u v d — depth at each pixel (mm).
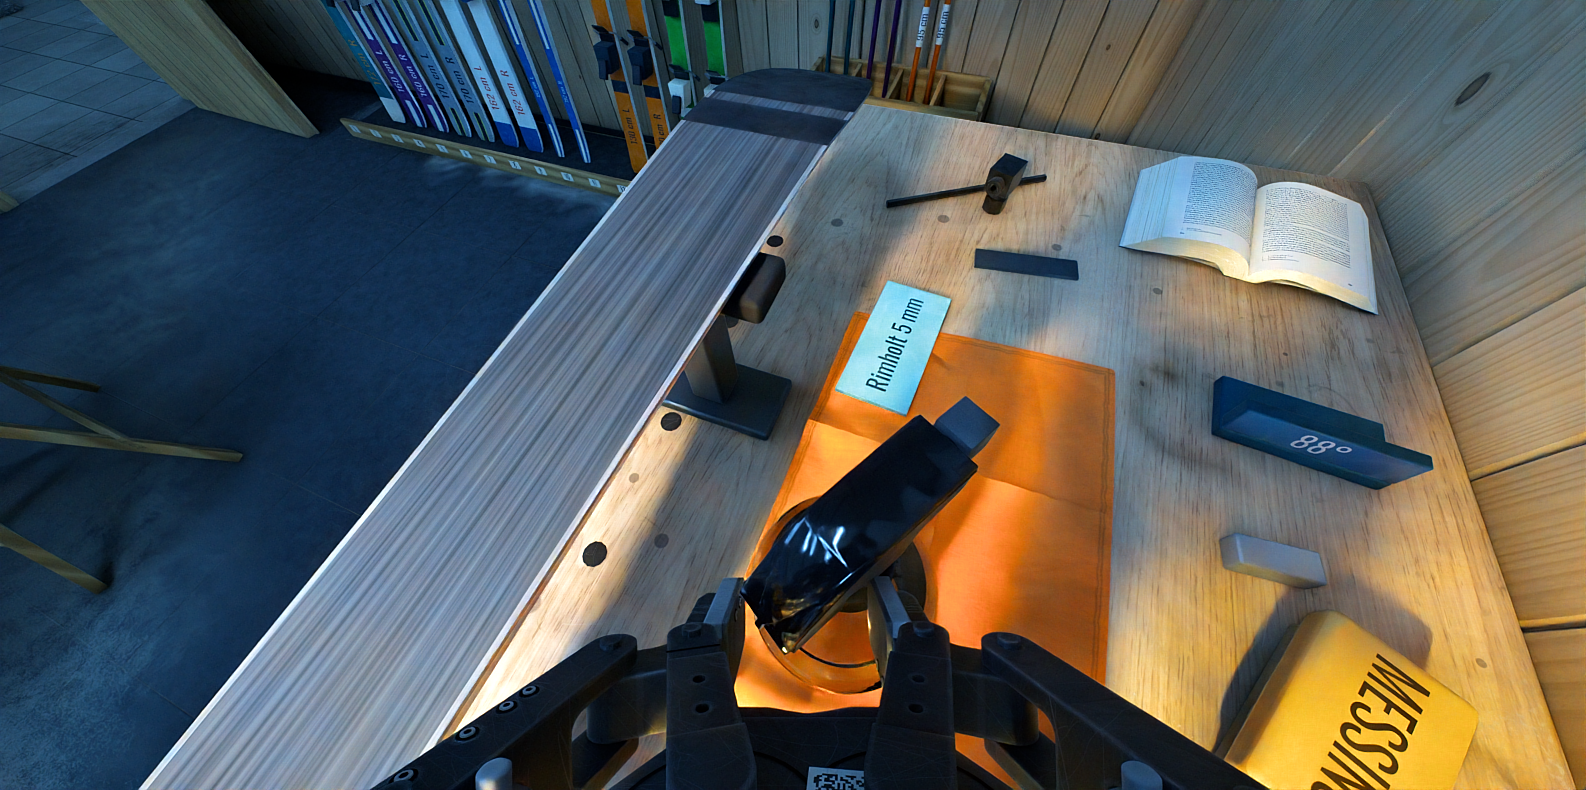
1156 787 71
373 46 2105
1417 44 531
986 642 112
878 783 62
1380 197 518
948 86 1464
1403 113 521
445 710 166
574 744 109
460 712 169
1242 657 308
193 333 1749
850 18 1396
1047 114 1522
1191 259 478
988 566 343
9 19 3478
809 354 450
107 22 2384
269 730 166
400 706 168
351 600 187
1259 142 778
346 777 158
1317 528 347
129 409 1583
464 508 205
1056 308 464
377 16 1978
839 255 516
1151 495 365
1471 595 320
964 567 343
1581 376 320
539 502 205
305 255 1947
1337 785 243
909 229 532
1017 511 362
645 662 116
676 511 377
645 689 111
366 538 200
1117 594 330
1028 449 388
